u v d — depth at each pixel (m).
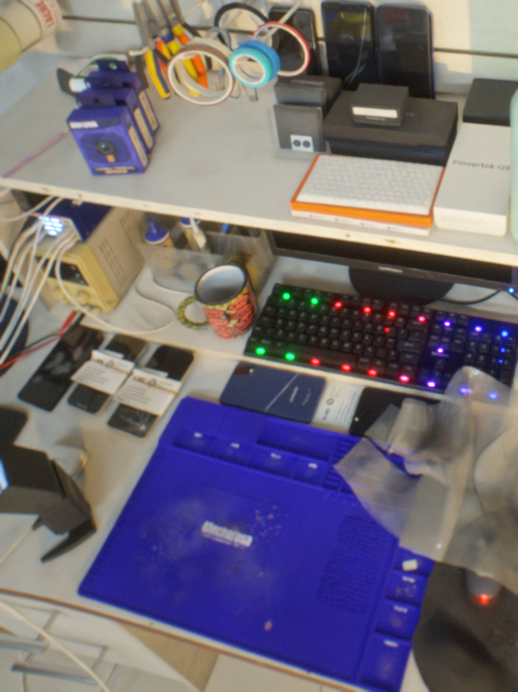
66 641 1.295
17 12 1.025
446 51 1.012
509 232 0.832
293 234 1.154
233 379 1.092
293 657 0.789
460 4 0.951
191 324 1.131
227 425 1.026
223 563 0.878
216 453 1.002
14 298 1.243
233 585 0.856
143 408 1.052
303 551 0.890
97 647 1.269
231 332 1.124
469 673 0.757
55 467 0.878
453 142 0.959
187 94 0.922
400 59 0.996
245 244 1.301
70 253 1.096
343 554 0.888
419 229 0.829
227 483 0.966
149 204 0.908
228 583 0.858
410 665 0.782
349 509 0.933
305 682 1.361
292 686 1.357
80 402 1.063
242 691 1.355
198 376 1.108
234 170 0.945
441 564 0.866
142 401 1.062
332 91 0.962
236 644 0.800
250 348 1.108
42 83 1.141
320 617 0.825
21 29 1.023
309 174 0.893
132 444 1.018
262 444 1.011
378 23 0.975
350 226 0.852
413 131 0.902
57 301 1.213
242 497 0.950
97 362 1.117
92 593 0.850
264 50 0.875
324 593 0.848
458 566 0.863
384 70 1.011
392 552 0.887
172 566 0.875
